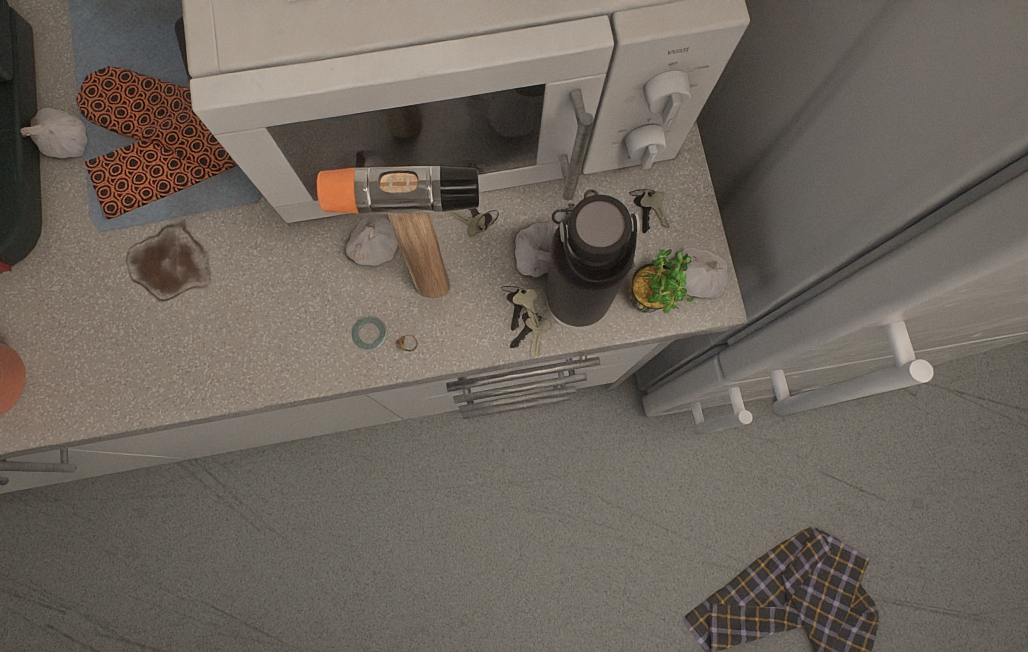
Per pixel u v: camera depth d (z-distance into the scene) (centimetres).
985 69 47.8
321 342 80.6
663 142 74.1
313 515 164.2
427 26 59.0
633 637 158.5
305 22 59.0
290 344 80.5
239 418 110.1
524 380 127.4
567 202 84.4
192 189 84.4
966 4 48.5
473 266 82.6
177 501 164.9
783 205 79.2
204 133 84.5
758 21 78.0
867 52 59.9
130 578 161.2
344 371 79.8
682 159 85.6
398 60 58.5
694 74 65.9
